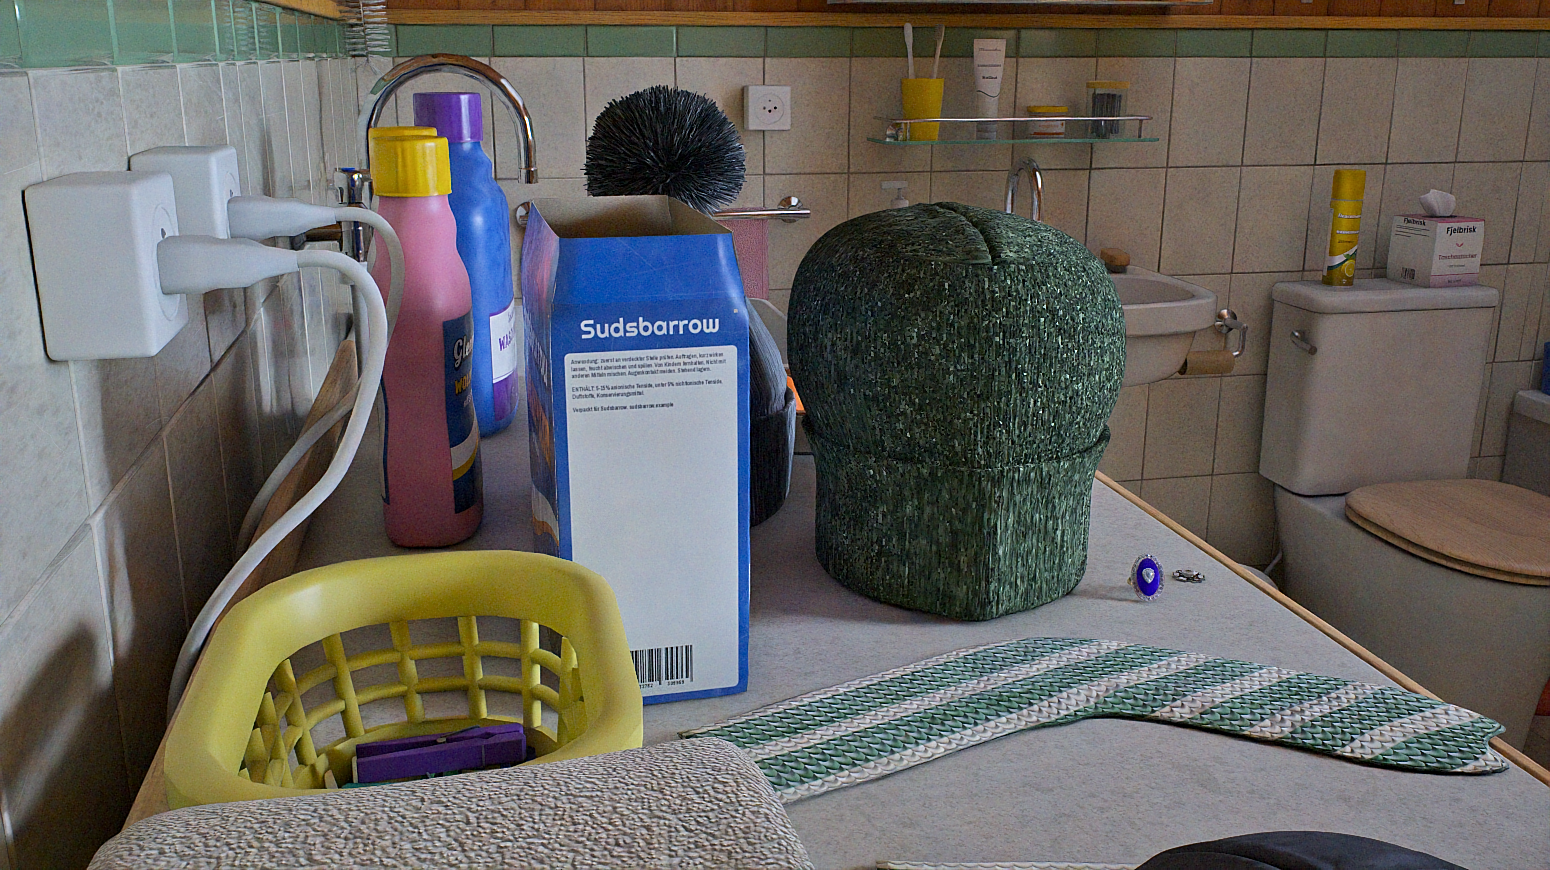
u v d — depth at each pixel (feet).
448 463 2.900
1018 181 7.723
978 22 7.691
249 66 3.721
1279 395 8.458
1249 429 8.797
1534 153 8.693
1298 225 8.481
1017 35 7.796
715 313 2.092
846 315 2.488
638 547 2.160
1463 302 8.153
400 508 2.910
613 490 2.125
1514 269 8.892
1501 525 7.366
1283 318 8.361
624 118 2.940
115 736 2.103
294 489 2.897
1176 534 3.044
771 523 3.112
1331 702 2.225
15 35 1.824
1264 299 8.569
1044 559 2.593
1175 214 8.286
